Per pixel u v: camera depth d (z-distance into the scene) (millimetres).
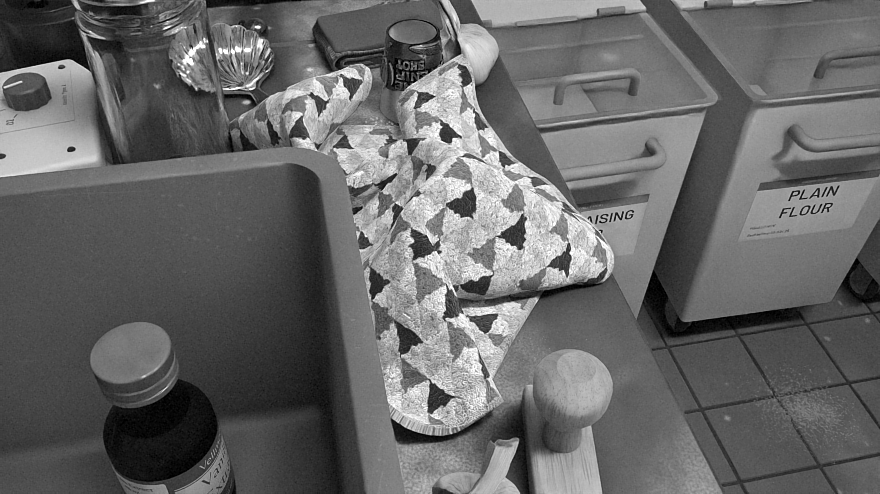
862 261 1614
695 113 1152
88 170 295
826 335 1620
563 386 329
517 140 563
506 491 333
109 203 296
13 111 503
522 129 572
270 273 333
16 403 354
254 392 379
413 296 395
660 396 410
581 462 359
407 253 397
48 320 326
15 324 324
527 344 433
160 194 297
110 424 374
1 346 331
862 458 1423
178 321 340
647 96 1322
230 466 347
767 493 1369
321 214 294
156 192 296
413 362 398
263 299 342
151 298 329
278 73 620
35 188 287
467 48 577
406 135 526
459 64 539
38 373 344
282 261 330
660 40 1257
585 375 331
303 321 354
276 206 311
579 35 1553
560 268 438
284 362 370
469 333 389
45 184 289
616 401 407
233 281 332
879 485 1382
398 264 400
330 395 377
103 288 321
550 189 511
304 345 364
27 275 310
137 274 320
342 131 560
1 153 471
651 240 1328
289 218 316
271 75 618
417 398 394
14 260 304
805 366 1563
